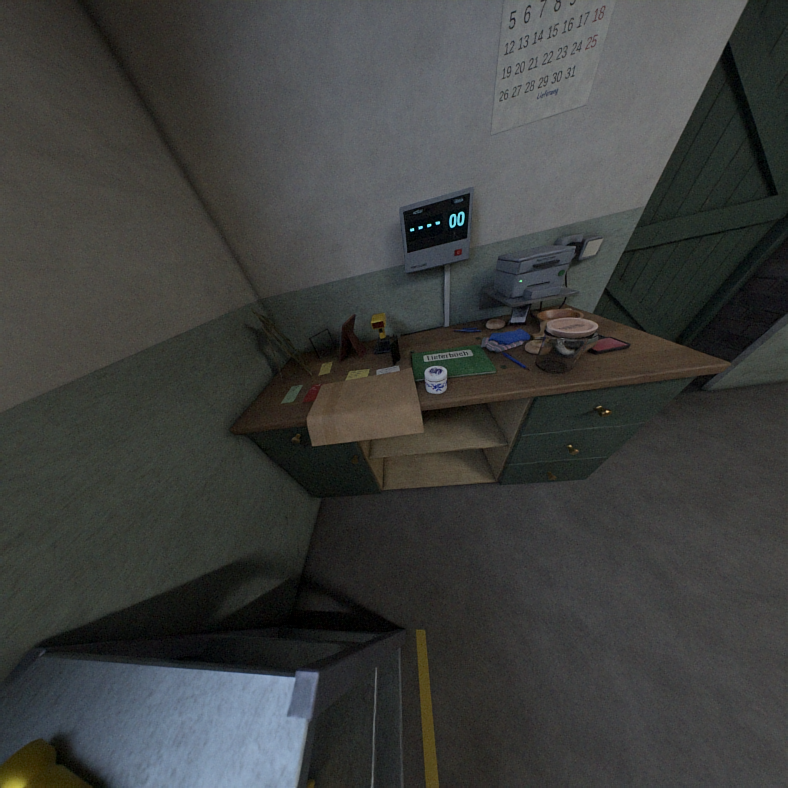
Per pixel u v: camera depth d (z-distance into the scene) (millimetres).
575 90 580
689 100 589
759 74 715
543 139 641
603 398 615
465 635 752
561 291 702
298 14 512
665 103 593
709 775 504
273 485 904
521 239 813
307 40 536
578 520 948
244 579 707
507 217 769
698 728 548
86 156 473
